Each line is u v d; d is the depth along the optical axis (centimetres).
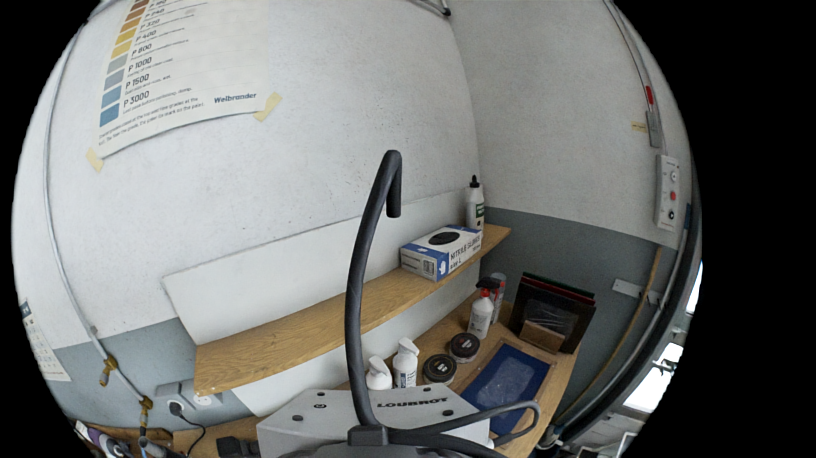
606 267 36.3
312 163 42.6
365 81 44.4
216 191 33.7
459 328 69.7
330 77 39.8
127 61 13.3
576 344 35.5
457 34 56.5
